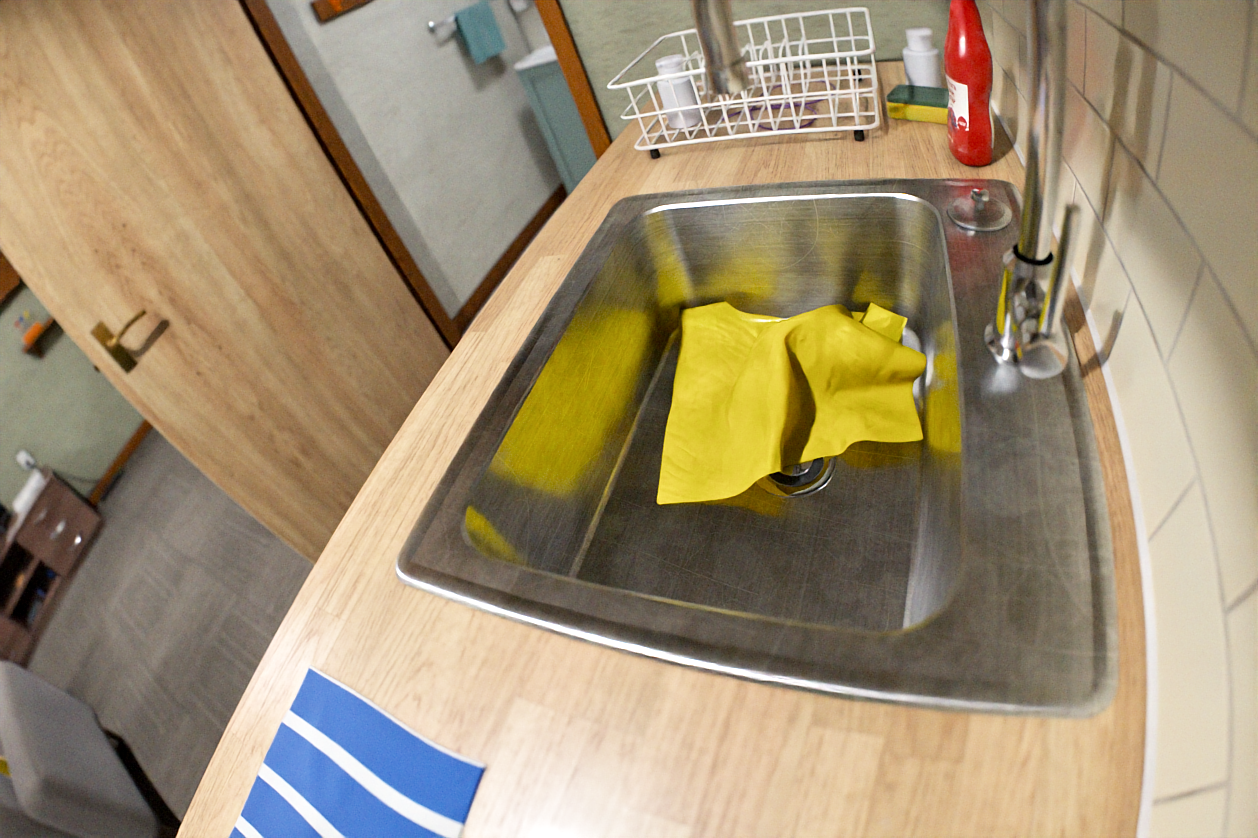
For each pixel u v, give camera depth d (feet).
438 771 0.940
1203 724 0.411
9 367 7.140
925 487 1.528
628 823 0.791
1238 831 0.240
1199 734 0.412
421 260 7.105
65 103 2.609
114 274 3.332
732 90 0.965
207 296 4.141
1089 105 0.950
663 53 3.337
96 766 3.243
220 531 6.754
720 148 2.403
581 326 1.875
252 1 3.925
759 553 1.662
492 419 1.600
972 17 1.366
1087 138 1.009
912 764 0.708
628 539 1.853
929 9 2.463
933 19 2.499
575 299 1.882
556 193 9.745
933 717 0.746
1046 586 0.797
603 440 2.000
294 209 4.818
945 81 2.333
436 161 7.139
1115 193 0.895
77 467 8.673
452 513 1.401
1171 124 0.586
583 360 1.887
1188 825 0.344
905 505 1.590
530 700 1.006
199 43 3.519
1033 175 0.843
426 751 0.975
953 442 1.162
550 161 9.554
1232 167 0.432
